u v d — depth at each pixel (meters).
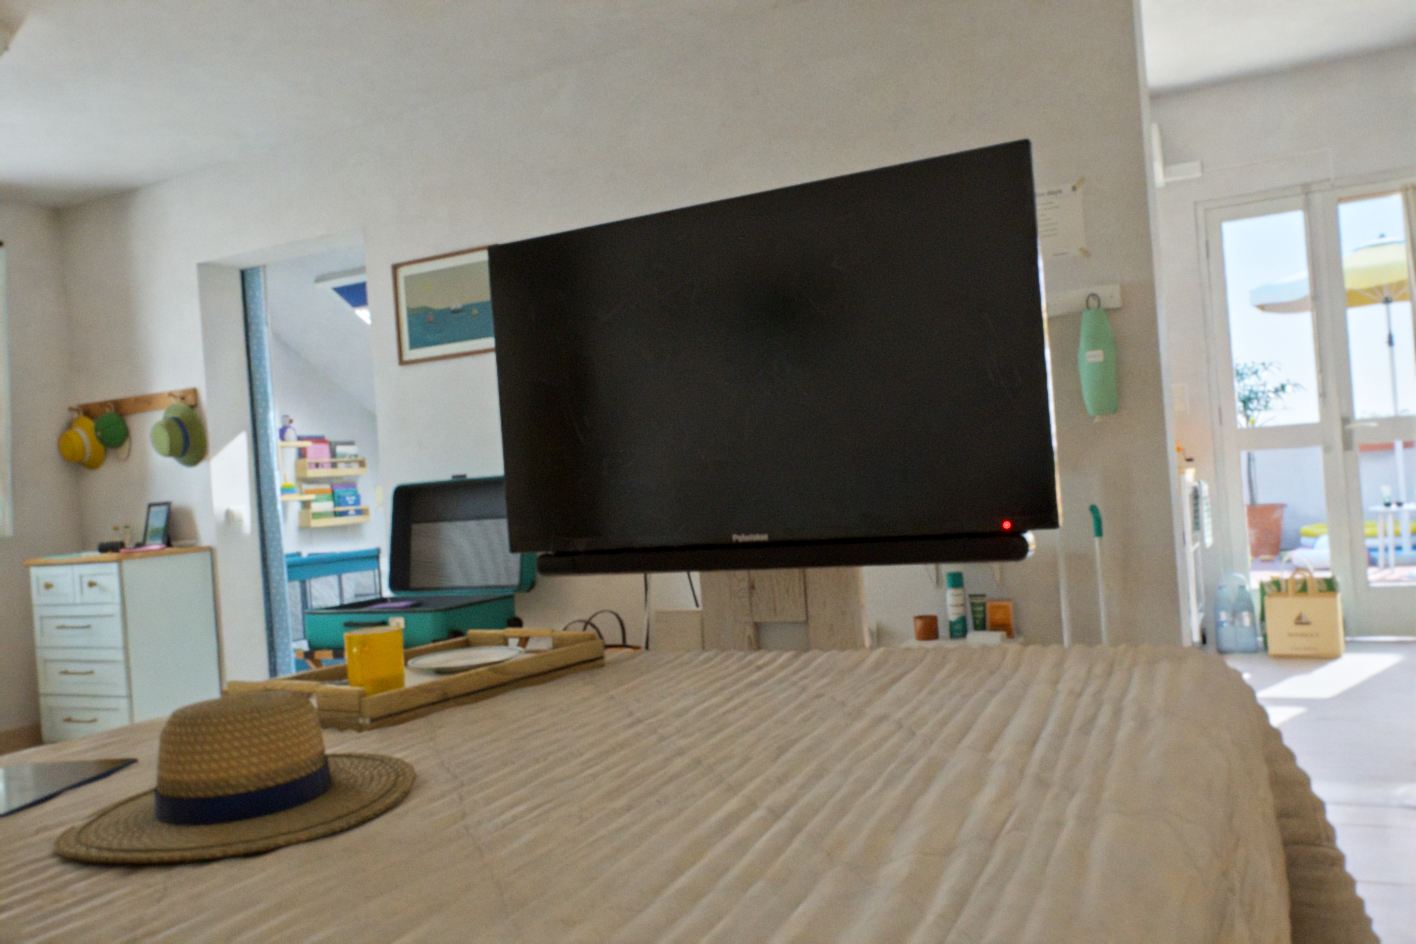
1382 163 5.260
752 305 1.995
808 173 3.731
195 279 5.078
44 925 0.871
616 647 3.900
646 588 2.228
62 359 5.464
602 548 2.154
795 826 0.981
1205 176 5.602
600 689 1.697
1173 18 4.638
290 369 6.690
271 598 5.304
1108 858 0.832
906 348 1.870
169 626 4.856
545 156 4.202
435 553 4.390
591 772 1.212
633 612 4.084
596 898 0.846
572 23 3.762
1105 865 0.819
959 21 3.491
